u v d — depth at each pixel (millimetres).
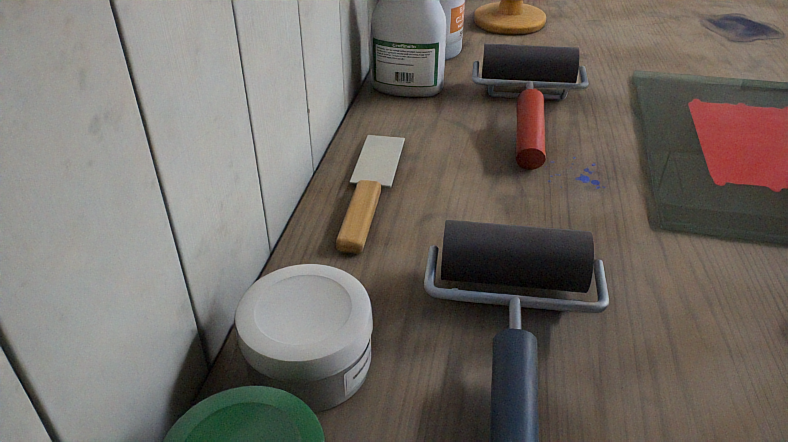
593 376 416
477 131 666
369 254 511
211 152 391
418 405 398
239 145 432
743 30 878
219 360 427
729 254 511
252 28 430
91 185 281
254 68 441
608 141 649
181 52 343
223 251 426
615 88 743
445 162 619
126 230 311
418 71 703
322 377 373
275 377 373
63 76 255
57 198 260
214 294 420
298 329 380
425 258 507
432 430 384
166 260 353
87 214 280
